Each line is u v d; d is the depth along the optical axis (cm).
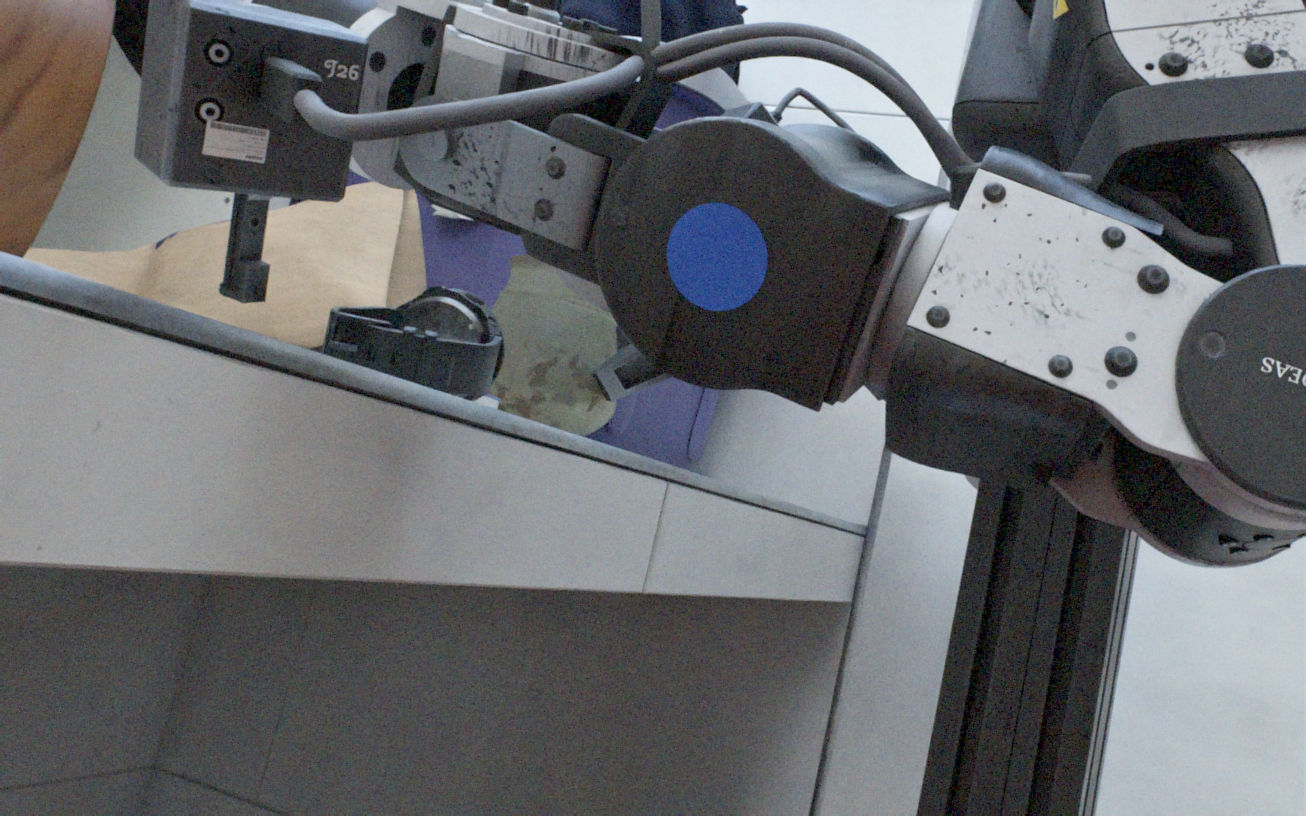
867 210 24.8
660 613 92.4
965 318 25.0
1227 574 80.3
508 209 27.4
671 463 83.6
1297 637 78.1
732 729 88.5
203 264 51.9
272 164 25.9
